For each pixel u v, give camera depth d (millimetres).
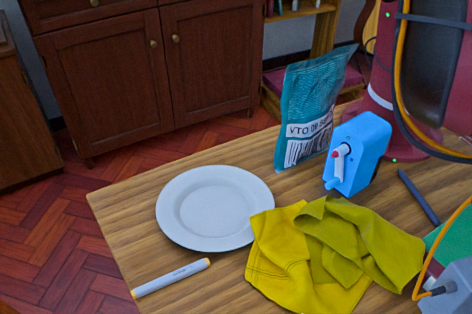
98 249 1503
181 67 1544
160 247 586
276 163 675
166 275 543
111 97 1506
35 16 1149
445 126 246
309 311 505
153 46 1389
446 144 736
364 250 570
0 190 1651
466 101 216
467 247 556
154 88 1563
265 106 2004
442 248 554
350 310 526
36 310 1350
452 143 738
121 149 1840
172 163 691
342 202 630
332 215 616
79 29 1244
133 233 601
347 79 1912
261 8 1492
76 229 1560
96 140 1625
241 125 1946
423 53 216
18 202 1647
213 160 696
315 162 696
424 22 209
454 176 683
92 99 1473
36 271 1444
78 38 1265
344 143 574
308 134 628
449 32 200
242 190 642
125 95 1529
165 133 1908
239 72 1699
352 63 2335
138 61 1443
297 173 678
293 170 683
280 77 1910
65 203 1642
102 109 1527
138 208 630
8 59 1232
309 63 535
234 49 1595
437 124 241
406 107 250
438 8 200
